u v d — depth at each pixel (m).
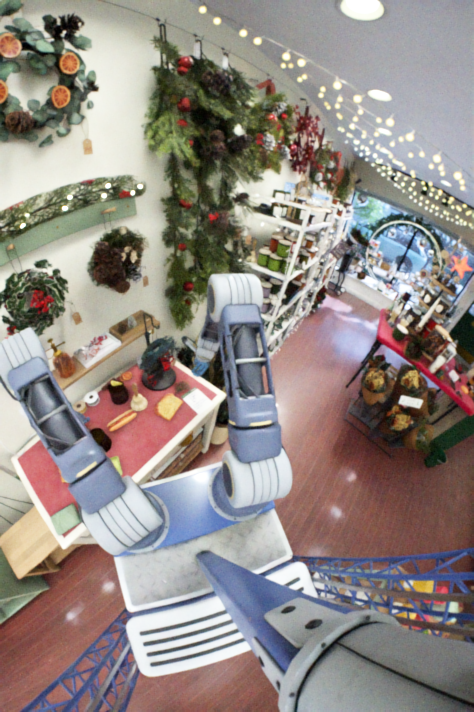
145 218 0.745
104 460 0.365
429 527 1.080
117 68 0.225
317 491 1.446
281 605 0.077
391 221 2.062
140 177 0.598
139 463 0.897
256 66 0.341
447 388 1.065
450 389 1.051
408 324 1.342
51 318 0.704
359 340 2.452
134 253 0.723
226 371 0.426
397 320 1.554
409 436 1.247
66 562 1.217
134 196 0.629
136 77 0.274
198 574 0.455
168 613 0.361
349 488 1.424
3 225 0.392
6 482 0.975
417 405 1.126
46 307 0.593
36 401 0.344
